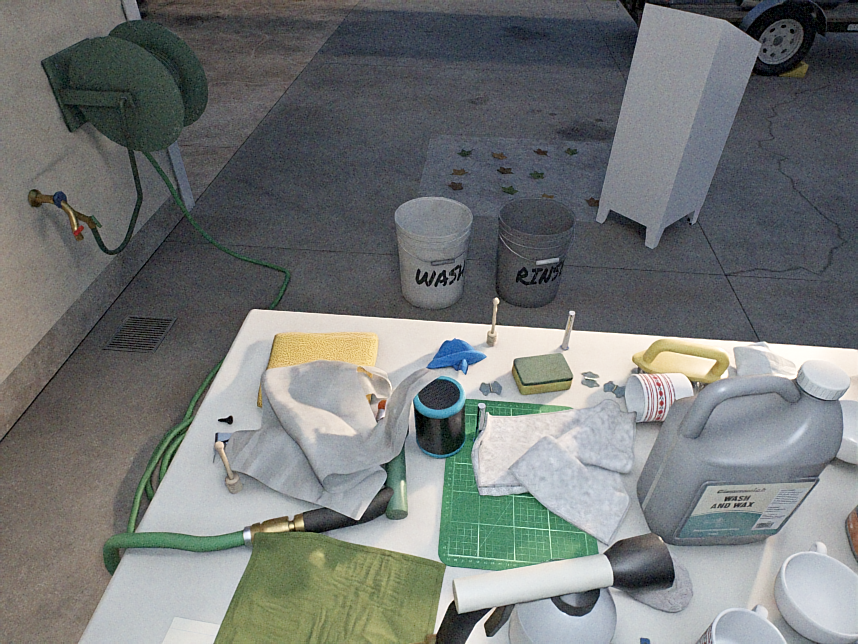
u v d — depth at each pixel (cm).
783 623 71.6
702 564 77.2
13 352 184.1
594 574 57.1
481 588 55.8
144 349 213.4
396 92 426.5
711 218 292.4
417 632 70.1
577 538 79.6
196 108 218.0
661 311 234.8
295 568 75.4
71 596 145.0
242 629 70.0
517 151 350.5
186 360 209.6
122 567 75.9
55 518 161.2
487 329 113.1
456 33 553.1
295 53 497.0
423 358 106.6
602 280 250.5
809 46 449.2
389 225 283.0
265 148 349.0
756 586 75.1
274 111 394.7
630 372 104.6
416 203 230.1
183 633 69.7
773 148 359.0
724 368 97.8
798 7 433.3
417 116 391.3
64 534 157.6
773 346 110.5
